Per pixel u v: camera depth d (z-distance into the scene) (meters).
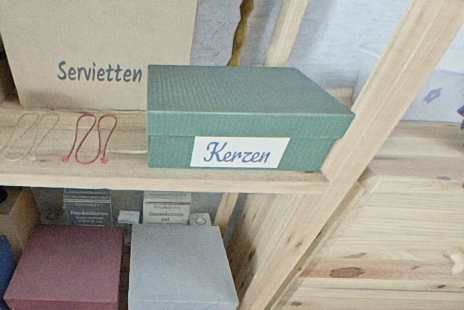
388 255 0.452
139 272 0.618
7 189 0.684
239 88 0.349
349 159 0.308
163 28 0.392
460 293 0.526
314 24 0.513
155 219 0.750
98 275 0.623
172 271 0.621
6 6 0.379
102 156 0.368
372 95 0.277
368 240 0.428
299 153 0.331
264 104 0.312
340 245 0.438
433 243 0.430
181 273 0.618
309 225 0.380
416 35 0.231
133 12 0.380
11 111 0.464
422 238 0.423
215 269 0.627
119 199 0.815
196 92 0.337
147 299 0.568
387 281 0.504
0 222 0.633
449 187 0.345
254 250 0.712
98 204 0.718
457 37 0.515
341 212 0.414
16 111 0.464
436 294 0.530
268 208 0.645
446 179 0.340
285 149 0.328
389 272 0.485
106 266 0.642
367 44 0.482
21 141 0.392
